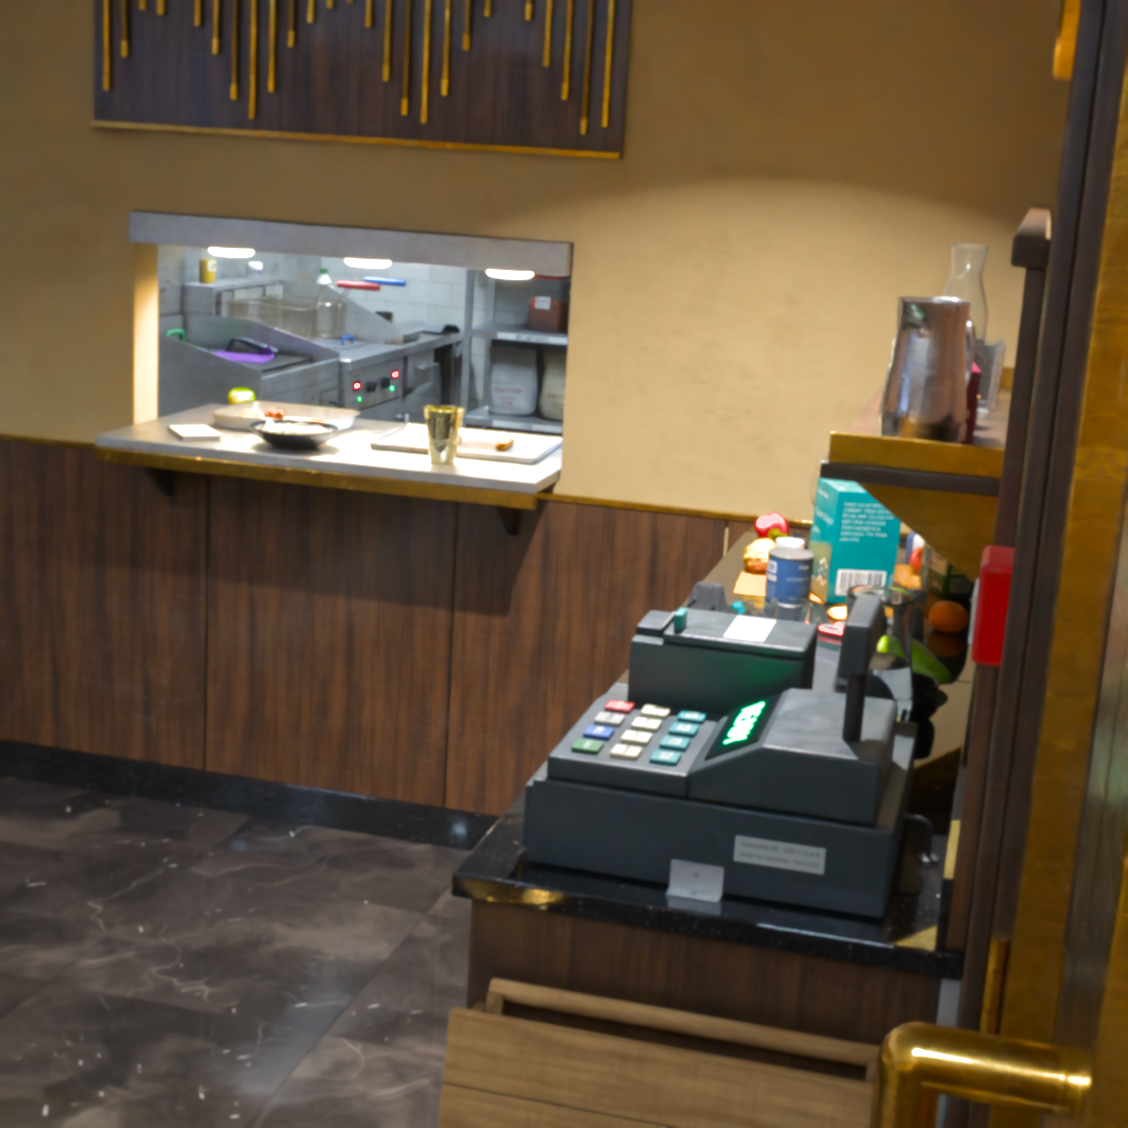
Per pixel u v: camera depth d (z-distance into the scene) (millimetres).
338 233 4108
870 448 2345
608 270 4004
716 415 4009
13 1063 3271
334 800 4448
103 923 3864
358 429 4510
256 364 6243
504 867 2028
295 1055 3360
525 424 7421
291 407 4586
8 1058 3287
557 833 2022
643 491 4090
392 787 4401
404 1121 3158
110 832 4360
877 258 3846
